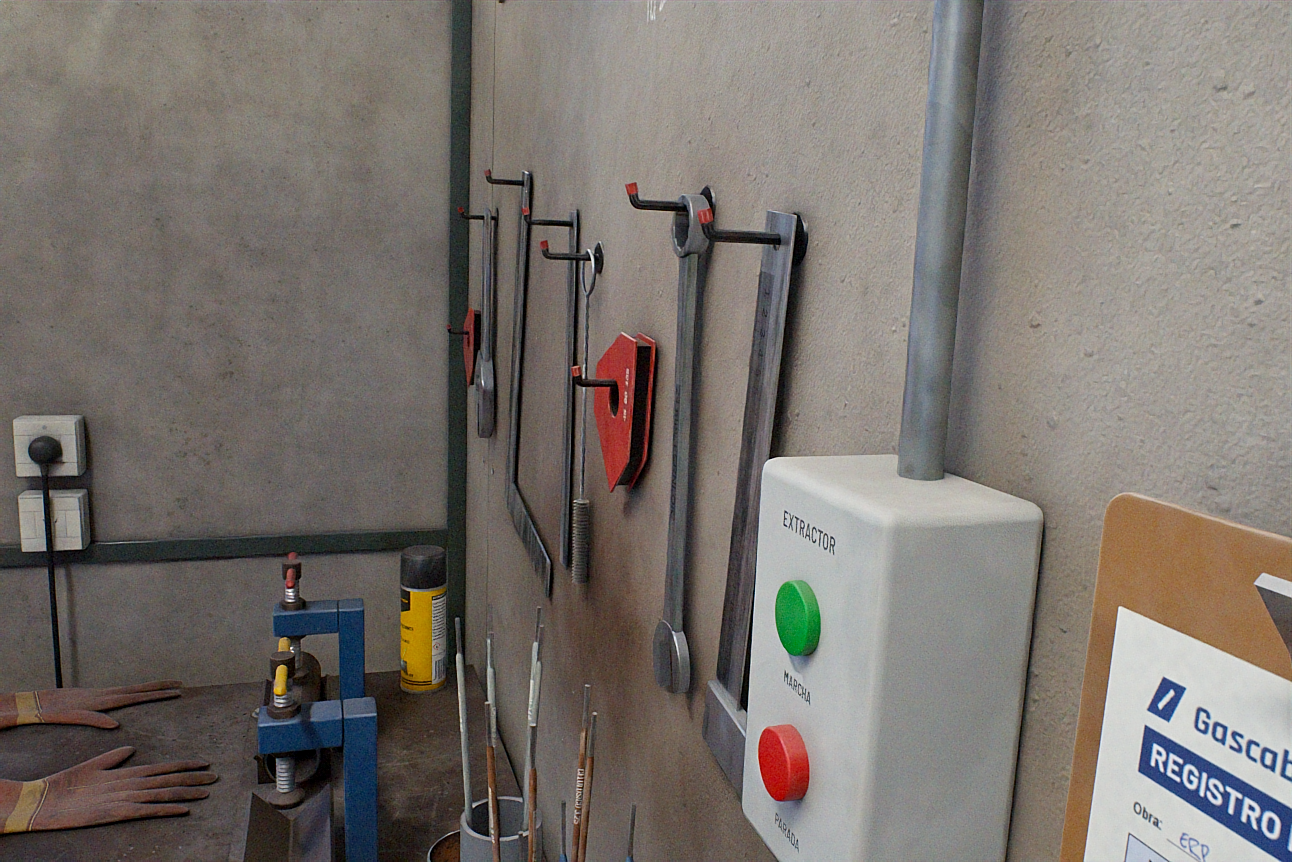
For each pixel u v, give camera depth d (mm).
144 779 1107
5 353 1391
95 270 1408
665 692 676
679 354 601
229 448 1504
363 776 913
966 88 319
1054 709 313
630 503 747
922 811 317
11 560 1429
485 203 1390
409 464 1590
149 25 1377
